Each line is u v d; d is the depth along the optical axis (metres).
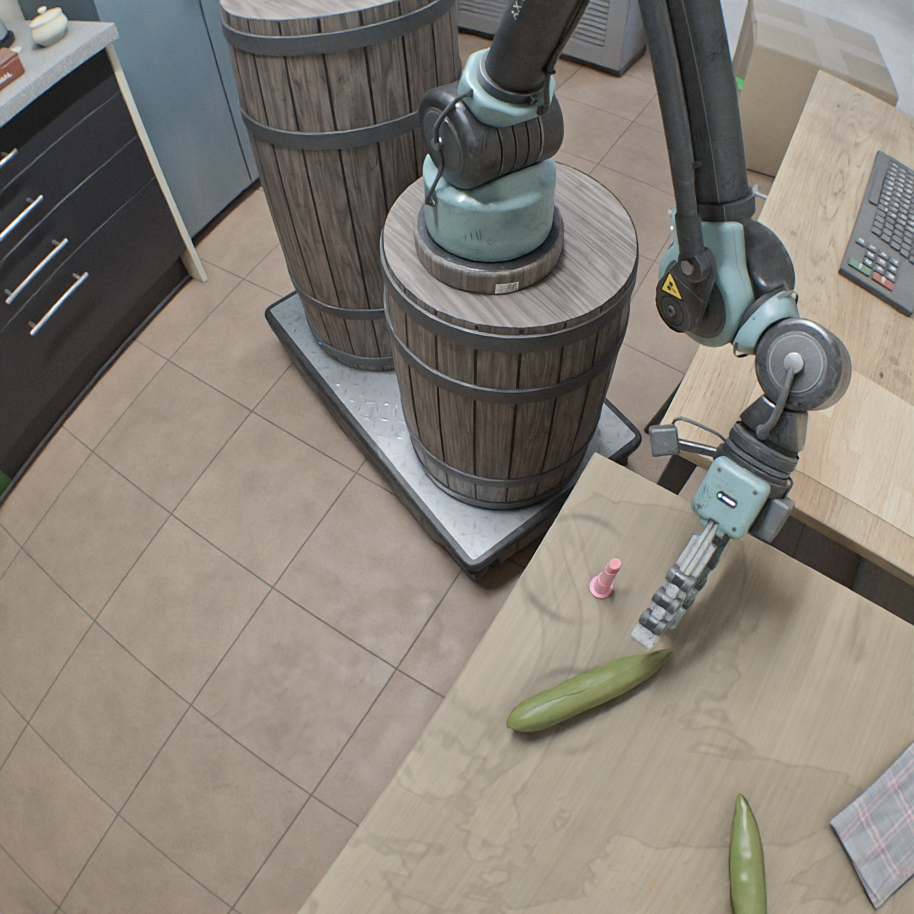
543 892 0.531
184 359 1.725
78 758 1.241
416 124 0.939
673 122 0.377
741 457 0.504
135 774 1.235
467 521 1.332
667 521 0.701
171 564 1.462
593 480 0.724
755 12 1.744
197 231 1.865
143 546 1.481
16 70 0.962
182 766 1.250
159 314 1.803
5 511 1.521
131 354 1.740
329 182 0.992
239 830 1.191
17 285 1.242
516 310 0.839
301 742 1.285
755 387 0.787
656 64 0.354
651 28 0.337
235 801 1.221
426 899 0.530
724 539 0.574
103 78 1.148
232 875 1.143
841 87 1.158
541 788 0.580
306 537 1.493
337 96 0.847
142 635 1.383
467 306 0.843
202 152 1.700
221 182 1.841
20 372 1.366
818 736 0.587
